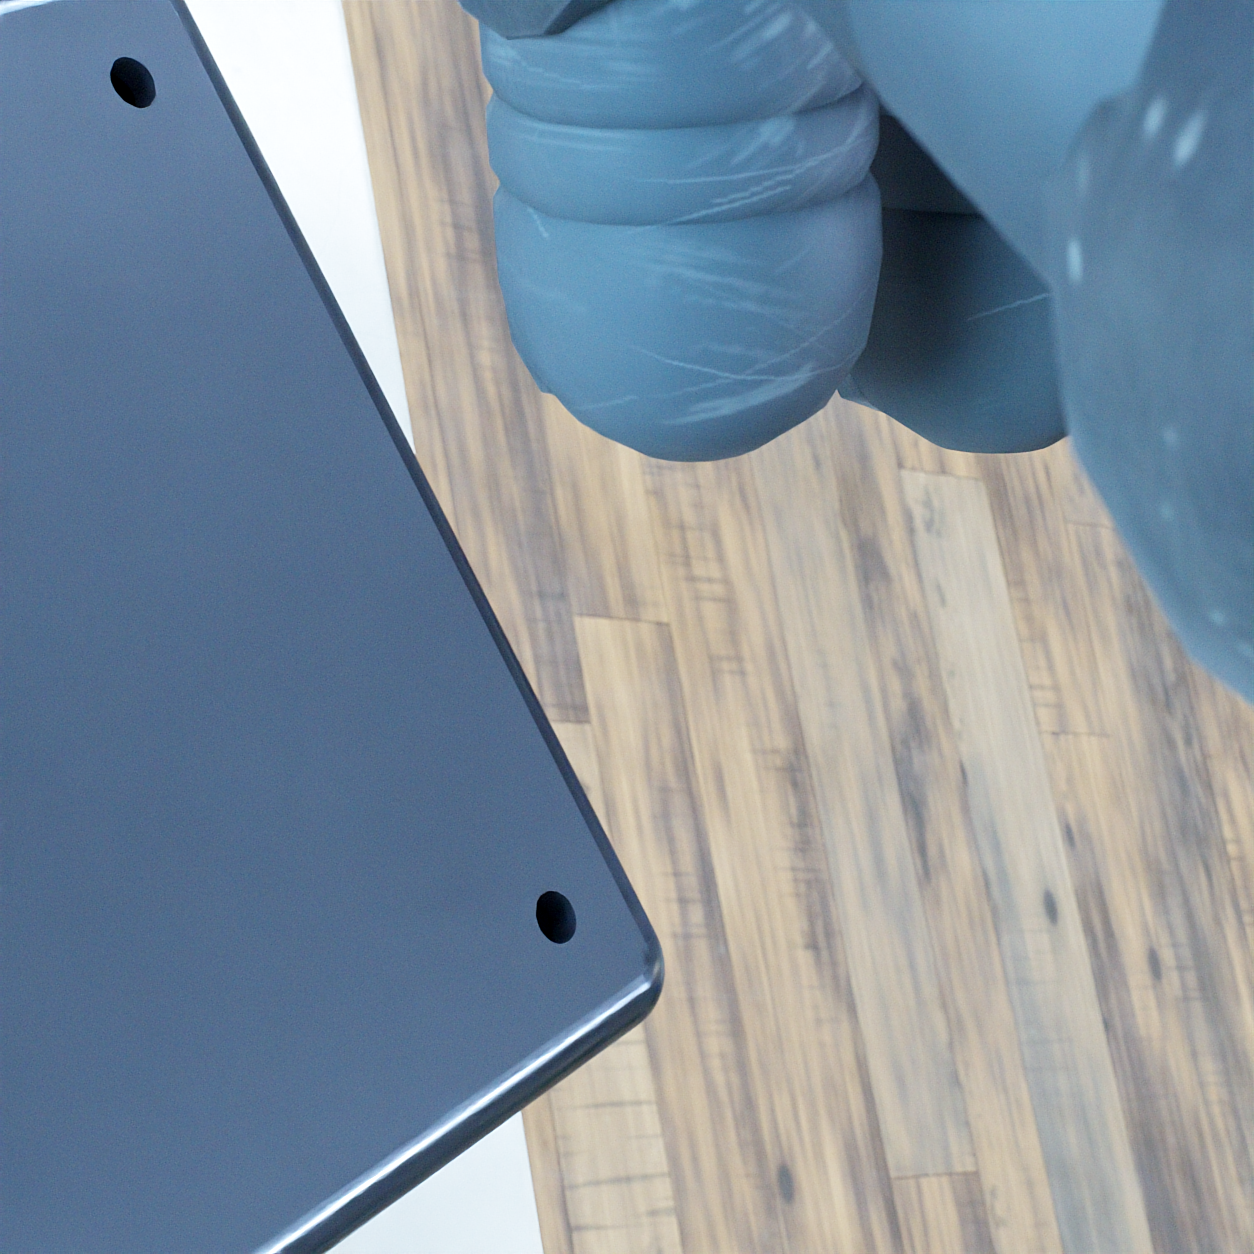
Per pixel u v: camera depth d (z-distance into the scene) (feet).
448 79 5.709
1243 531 0.165
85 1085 0.736
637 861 5.386
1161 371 0.166
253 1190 0.758
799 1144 5.428
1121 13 0.166
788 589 5.888
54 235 0.813
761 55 0.346
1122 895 6.272
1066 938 6.108
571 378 0.365
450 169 5.635
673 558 5.699
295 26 1.195
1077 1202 5.873
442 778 0.842
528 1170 1.090
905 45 0.186
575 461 5.607
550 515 5.519
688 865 5.467
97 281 0.818
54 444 0.791
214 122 0.864
